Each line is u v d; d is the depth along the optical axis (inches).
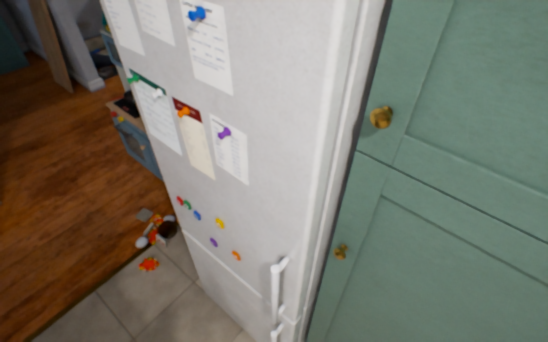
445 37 14.96
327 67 15.28
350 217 26.87
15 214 84.40
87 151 103.04
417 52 15.88
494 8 13.17
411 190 21.00
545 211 16.06
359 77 18.36
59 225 82.09
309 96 17.02
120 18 25.75
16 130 110.42
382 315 32.97
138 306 67.50
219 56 20.11
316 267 34.21
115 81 135.78
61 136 108.43
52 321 64.94
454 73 15.58
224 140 25.64
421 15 14.83
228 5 17.19
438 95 16.69
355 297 34.60
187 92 25.32
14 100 124.06
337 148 21.43
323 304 40.43
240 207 30.91
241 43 18.18
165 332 63.85
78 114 117.89
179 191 40.61
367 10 15.16
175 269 73.81
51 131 110.30
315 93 16.63
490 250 19.51
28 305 67.28
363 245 28.39
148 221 83.48
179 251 77.24
